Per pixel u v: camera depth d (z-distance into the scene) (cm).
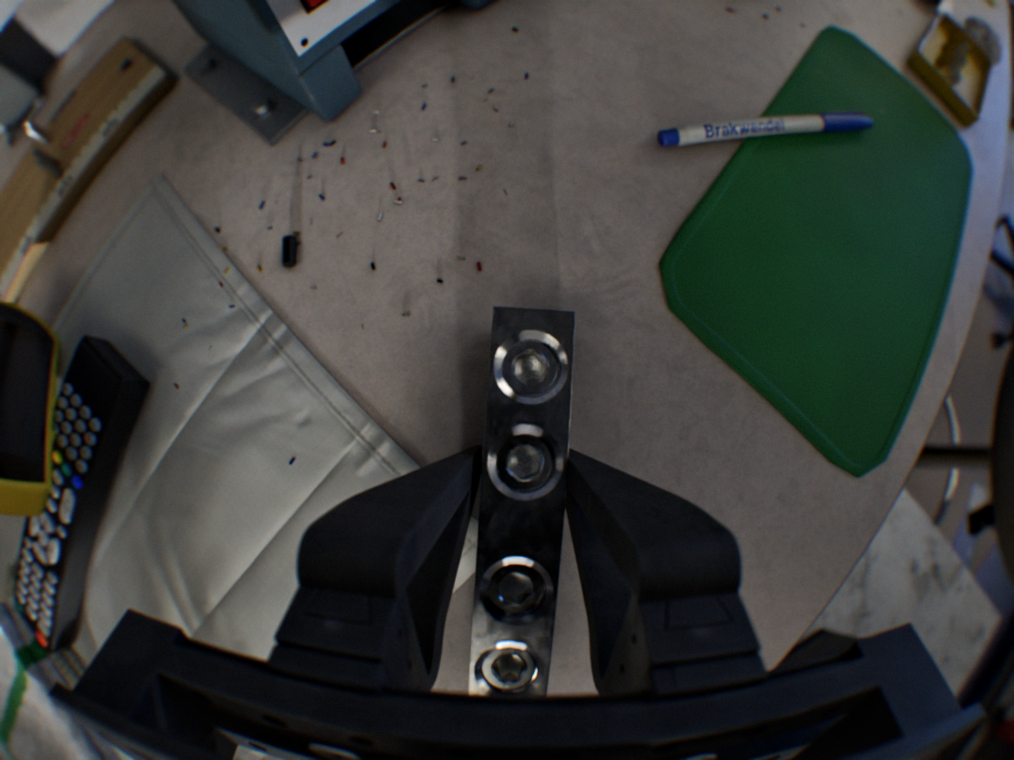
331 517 7.7
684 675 5.2
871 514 14.6
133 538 16.0
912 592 26.3
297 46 13.0
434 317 16.6
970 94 16.8
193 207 18.1
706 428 15.5
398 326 16.6
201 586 15.6
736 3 18.3
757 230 16.3
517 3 18.7
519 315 13.1
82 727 12.9
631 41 18.0
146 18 21.5
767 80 17.5
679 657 5.4
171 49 20.3
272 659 5.5
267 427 16.3
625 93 17.6
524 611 12.2
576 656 14.7
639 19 18.3
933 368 15.1
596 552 10.8
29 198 18.3
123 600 15.6
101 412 14.6
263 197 17.8
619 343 16.1
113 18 22.3
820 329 15.6
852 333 15.5
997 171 16.2
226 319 17.0
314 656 5.6
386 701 5.1
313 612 6.3
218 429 16.4
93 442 14.5
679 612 6.2
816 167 16.6
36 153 16.1
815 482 15.0
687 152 17.0
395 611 6.6
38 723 12.1
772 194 16.5
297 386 16.5
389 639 6.1
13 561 16.2
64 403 14.7
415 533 7.7
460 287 16.7
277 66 14.7
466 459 12.4
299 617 6.2
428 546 8.5
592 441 15.7
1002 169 16.2
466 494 12.6
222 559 15.7
